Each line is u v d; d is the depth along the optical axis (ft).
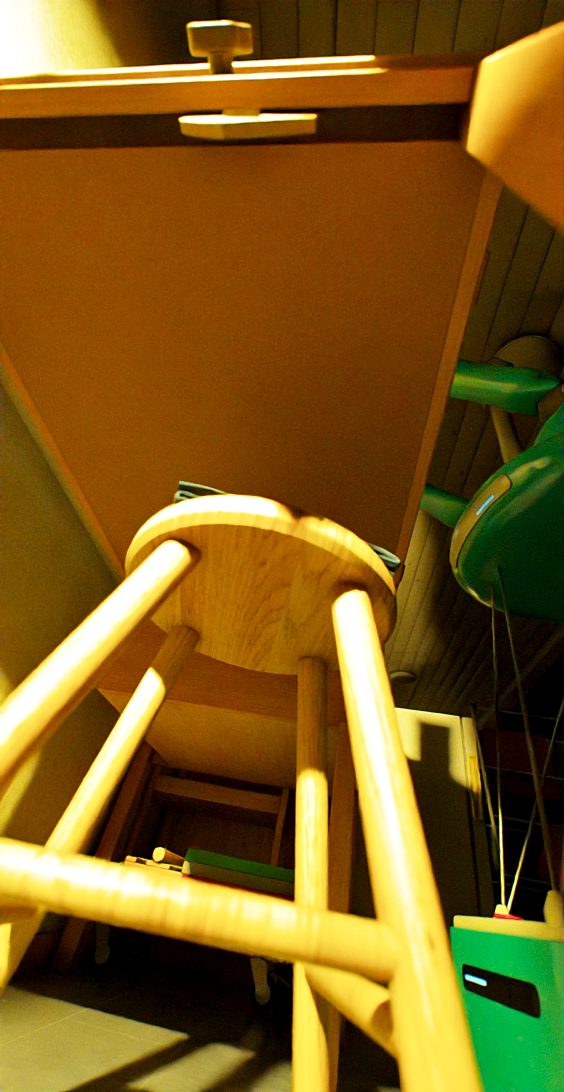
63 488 2.665
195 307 1.476
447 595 10.645
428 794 4.639
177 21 3.491
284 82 1.017
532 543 2.760
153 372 1.692
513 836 6.581
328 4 4.070
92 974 3.165
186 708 2.652
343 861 1.931
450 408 6.927
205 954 4.157
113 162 1.212
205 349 1.584
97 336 1.617
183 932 0.598
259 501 1.126
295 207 1.220
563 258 5.224
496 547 2.863
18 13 2.063
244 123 0.825
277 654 1.632
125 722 1.392
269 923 0.613
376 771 0.808
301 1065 1.071
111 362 1.690
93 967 3.304
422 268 1.280
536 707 18.436
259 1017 2.998
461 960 1.641
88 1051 1.839
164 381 1.714
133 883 0.617
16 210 1.343
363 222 1.220
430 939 0.623
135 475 2.144
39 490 2.537
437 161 1.099
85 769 3.341
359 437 1.759
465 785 4.671
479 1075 1.398
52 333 1.638
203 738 3.108
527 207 4.936
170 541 1.183
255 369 1.611
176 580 1.122
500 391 3.056
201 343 1.569
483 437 7.217
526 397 2.993
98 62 2.639
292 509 1.126
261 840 4.788
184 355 1.616
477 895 4.067
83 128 1.346
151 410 1.831
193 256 1.358
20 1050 1.710
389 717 0.898
